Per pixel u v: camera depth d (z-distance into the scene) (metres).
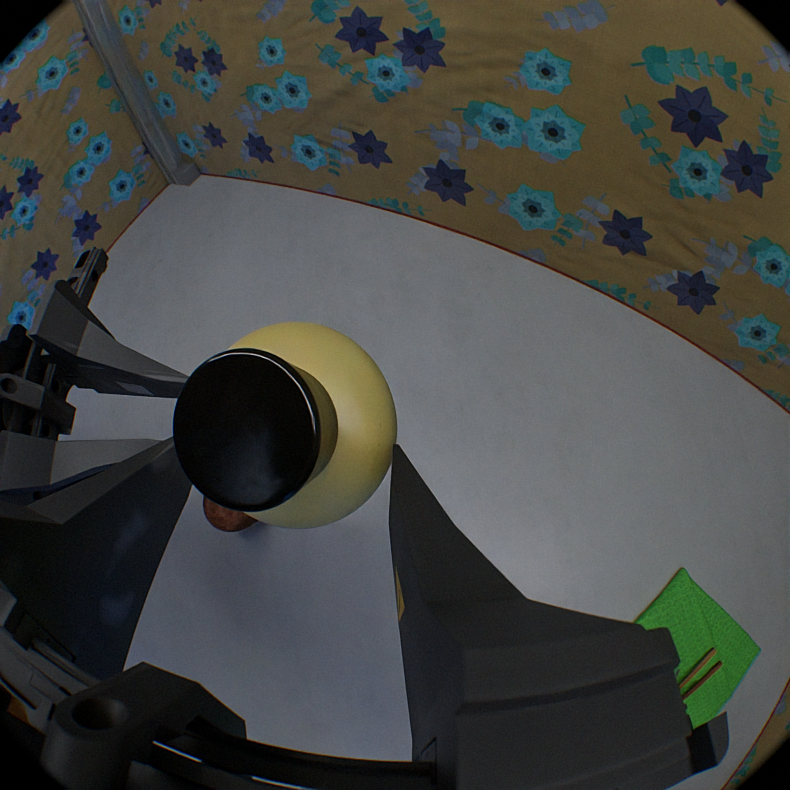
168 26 0.255
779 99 0.093
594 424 0.362
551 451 0.357
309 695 0.283
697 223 0.255
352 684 0.287
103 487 0.067
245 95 0.373
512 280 0.434
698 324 0.355
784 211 0.169
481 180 0.371
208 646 0.304
